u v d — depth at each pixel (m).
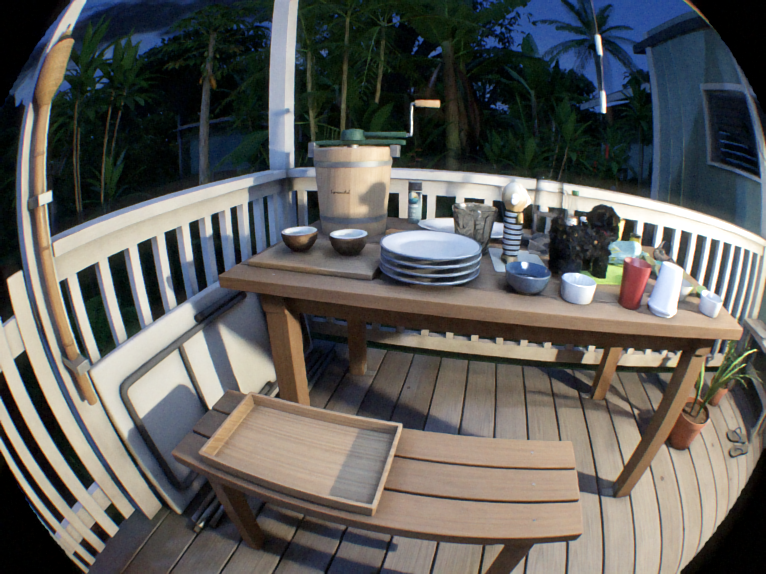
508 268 0.847
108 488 0.690
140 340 0.885
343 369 1.813
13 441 0.317
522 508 0.581
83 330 0.701
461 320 0.858
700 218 1.171
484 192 1.497
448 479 0.678
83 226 0.686
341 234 1.039
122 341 0.853
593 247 0.851
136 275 0.903
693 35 1.280
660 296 0.676
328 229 1.268
